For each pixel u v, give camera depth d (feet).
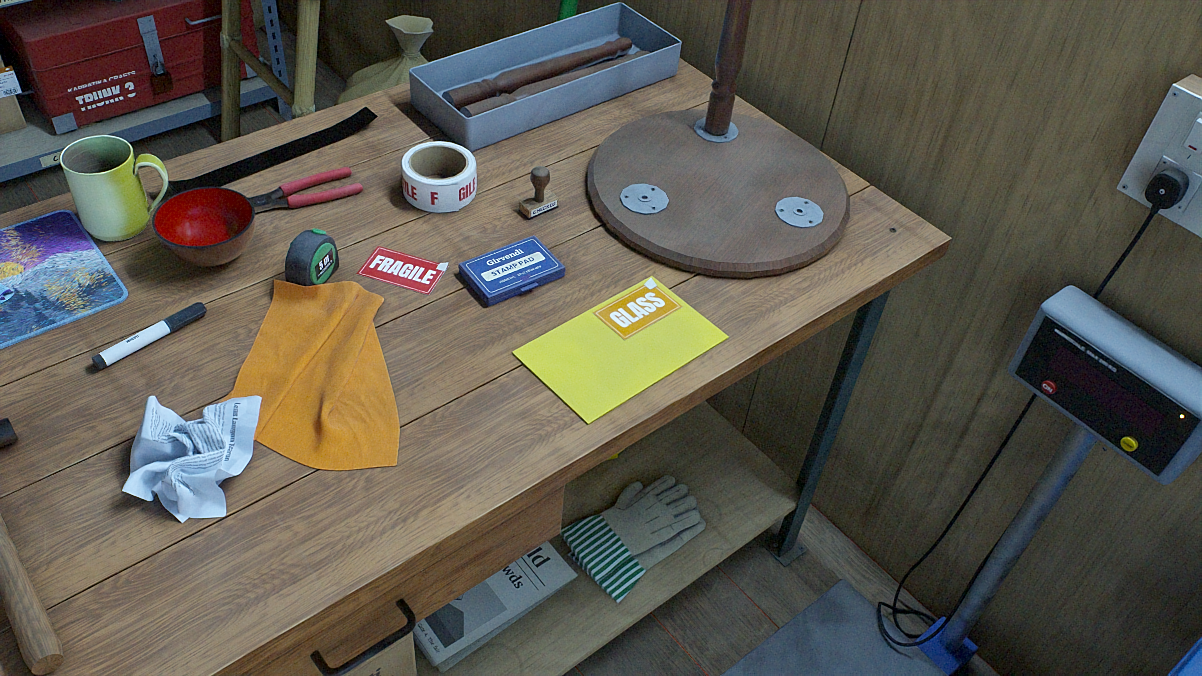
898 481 6.087
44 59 8.034
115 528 3.305
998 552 5.300
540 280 4.256
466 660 5.261
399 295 4.176
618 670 5.912
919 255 4.634
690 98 5.413
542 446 3.684
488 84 5.114
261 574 3.231
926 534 6.086
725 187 4.758
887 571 6.524
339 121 5.007
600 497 6.051
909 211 4.863
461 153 4.638
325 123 4.985
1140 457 4.297
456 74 5.238
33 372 3.739
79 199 4.107
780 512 6.080
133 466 3.433
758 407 6.885
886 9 4.787
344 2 9.309
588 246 4.491
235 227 4.291
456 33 7.970
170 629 3.076
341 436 3.613
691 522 5.882
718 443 6.416
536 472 3.600
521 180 4.789
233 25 8.402
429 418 3.733
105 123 8.690
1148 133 3.910
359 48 9.462
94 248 4.208
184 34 8.655
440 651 5.178
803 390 6.434
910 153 5.022
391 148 4.884
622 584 5.621
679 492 6.040
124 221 4.203
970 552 5.855
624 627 5.480
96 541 3.266
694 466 6.272
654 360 4.019
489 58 5.317
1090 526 5.102
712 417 6.565
